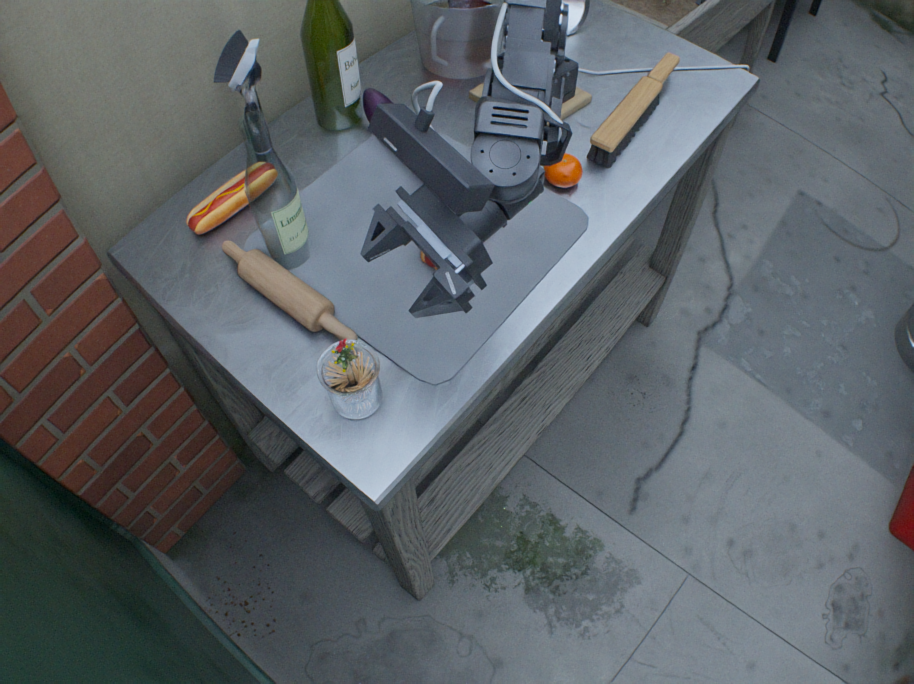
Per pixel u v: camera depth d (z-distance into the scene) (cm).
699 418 160.4
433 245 58.5
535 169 53.5
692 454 155.6
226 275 82.5
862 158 214.2
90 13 62.8
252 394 74.0
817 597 135.9
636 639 133.3
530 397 138.8
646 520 147.4
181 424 120.9
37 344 80.2
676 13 129.4
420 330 77.9
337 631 134.2
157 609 100.9
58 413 90.6
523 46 57.9
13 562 56.8
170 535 138.5
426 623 135.6
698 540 144.6
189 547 142.4
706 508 148.5
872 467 152.4
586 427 159.3
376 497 68.1
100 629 65.8
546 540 145.3
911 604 132.6
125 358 98.2
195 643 103.0
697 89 103.5
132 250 84.9
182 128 87.7
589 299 178.0
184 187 90.9
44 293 77.0
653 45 110.1
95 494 108.4
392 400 73.8
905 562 138.5
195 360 106.8
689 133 97.2
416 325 78.2
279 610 136.1
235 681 102.1
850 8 282.6
